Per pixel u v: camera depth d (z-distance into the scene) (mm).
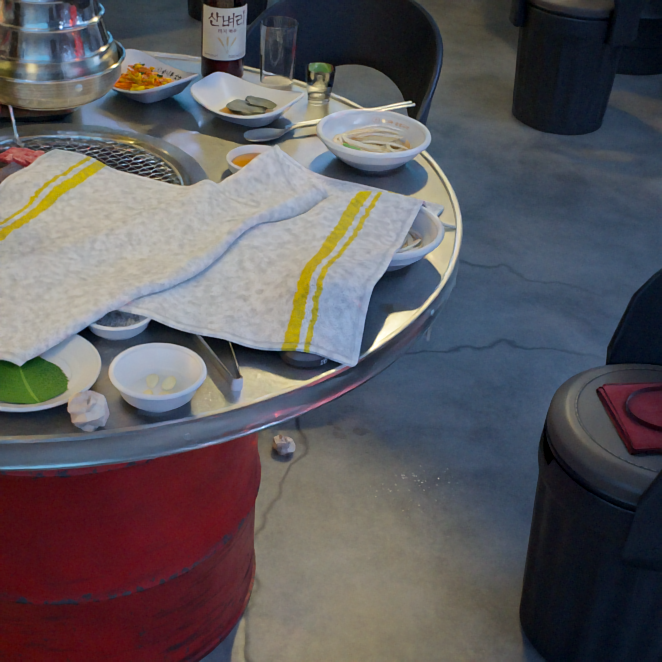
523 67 3653
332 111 1894
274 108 1862
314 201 1526
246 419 1225
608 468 1621
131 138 1735
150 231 1474
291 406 1255
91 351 1252
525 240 3068
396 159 1678
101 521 1556
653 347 1877
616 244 3089
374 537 2085
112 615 1656
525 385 2515
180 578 1693
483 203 3231
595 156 3560
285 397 1242
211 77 1865
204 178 1640
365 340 1340
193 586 1724
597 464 1629
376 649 1866
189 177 1641
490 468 2272
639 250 3071
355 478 2217
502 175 3392
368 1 2499
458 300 2789
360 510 2143
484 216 3165
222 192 1581
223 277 1384
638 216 3238
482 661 1860
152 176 1706
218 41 1924
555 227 3143
